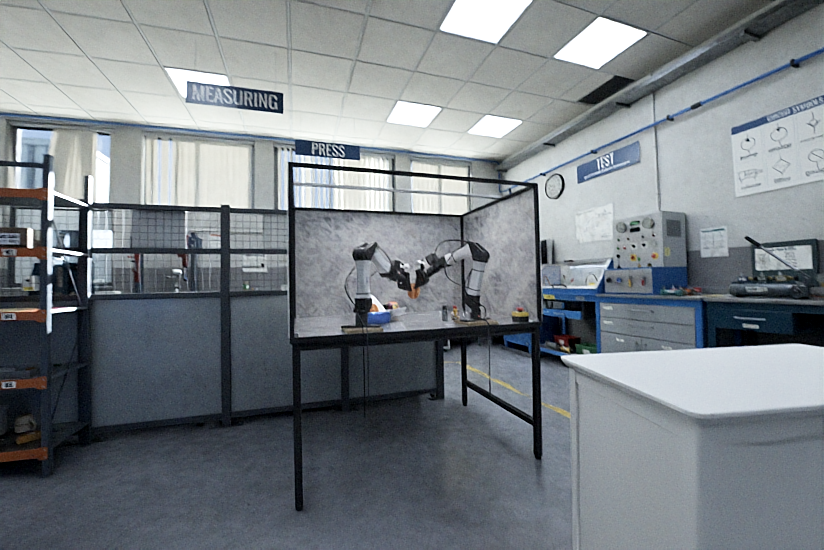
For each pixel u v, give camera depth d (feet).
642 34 9.784
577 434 3.813
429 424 8.267
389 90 12.674
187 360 8.103
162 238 8.103
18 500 5.285
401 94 12.984
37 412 7.138
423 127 15.845
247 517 4.985
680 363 3.507
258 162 16.210
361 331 5.534
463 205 19.801
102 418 7.516
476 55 10.750
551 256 16.219
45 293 6.083
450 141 17.476
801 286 7.072
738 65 9.288
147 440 7.520
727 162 9.625
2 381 5.833
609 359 3.777
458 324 6.398
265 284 16.142
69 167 13.956
